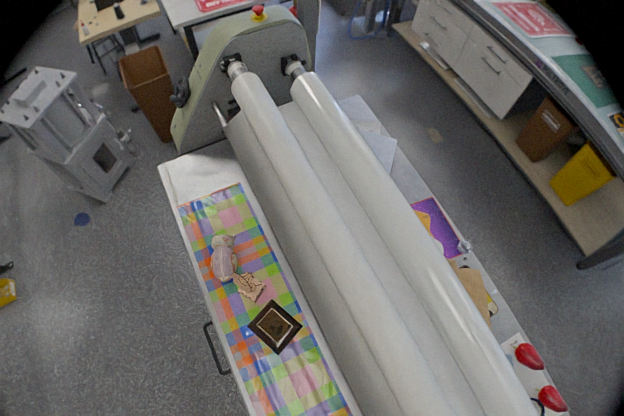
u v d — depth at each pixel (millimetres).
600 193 2154
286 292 1084
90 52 2700
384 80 2715
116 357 1853
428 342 835
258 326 962
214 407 1767
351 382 799
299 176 813
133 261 2079
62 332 1897
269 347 971
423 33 2471
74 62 2849
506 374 701
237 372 992
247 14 996
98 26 1832
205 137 1297
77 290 2000
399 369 652
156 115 2153
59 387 1774
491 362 711
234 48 998
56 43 3013
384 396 758
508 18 1759
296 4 1453
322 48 2865
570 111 1602
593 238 2011
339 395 969
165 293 2004
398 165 1295
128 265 2068
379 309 690
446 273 790
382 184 882
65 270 2049
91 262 2072
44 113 1504
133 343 1887
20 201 2249
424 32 2410
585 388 1791
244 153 1038
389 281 896
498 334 1050
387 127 2513
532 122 2060
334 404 958
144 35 2968
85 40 1790
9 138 2497
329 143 978
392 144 1333
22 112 1493
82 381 1794
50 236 2140
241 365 998
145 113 2096
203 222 1176
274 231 953
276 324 965
